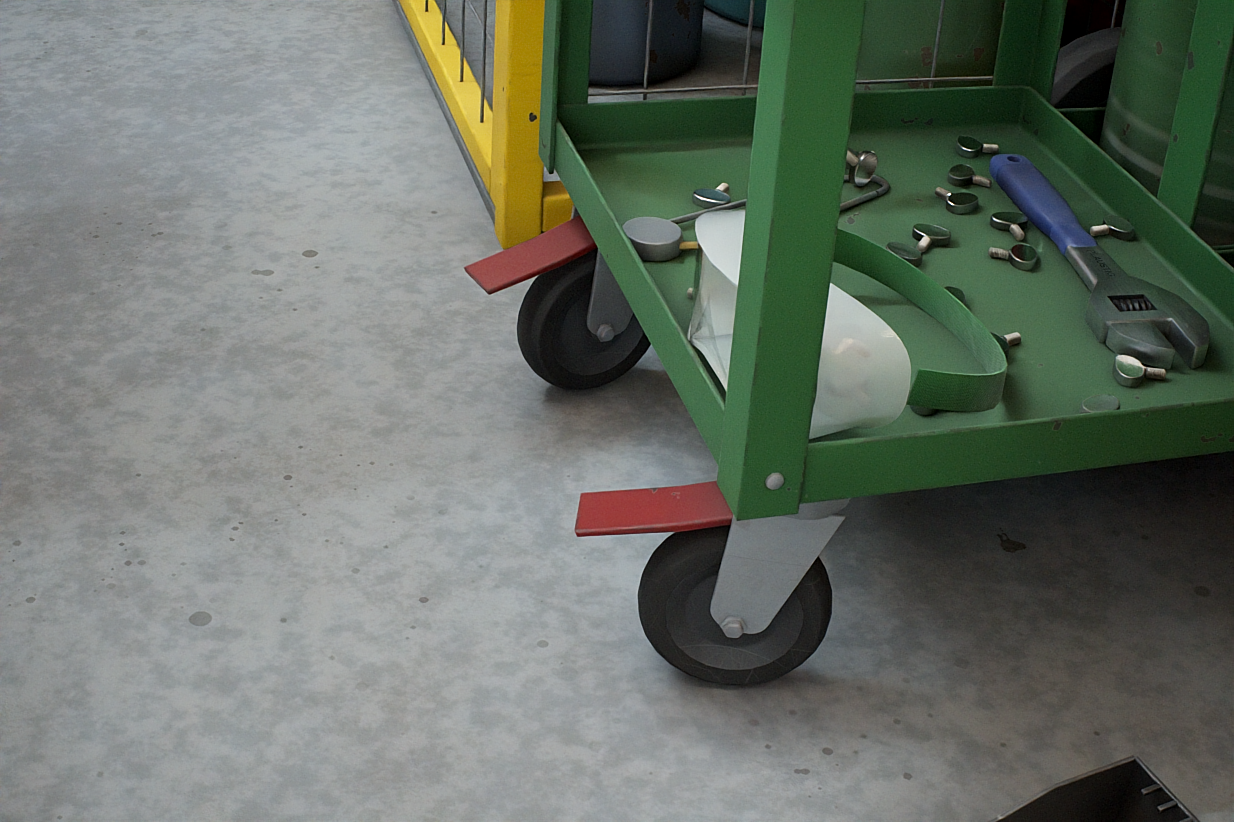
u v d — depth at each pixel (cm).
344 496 105.9
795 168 72.0
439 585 99.3
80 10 173.0
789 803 86.2
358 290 127.0
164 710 89.3
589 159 112.1
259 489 106.0
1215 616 100.0
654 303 92.2
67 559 99.2
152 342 119.6
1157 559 104.4
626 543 103.5
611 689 92.7
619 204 106.9
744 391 78.6
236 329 121.6
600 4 152.9
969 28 144.6
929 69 147.1
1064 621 99.1
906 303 98.4
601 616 97.7
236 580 98.6
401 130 150.7
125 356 117.9
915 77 147.9
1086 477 111.5
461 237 134.6
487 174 136.8
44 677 90.7
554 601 98.6
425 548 102.1
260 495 105.5
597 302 112.3
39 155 144.0
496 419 113.8
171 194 138.7
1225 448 87.6
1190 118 100.6
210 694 90.5
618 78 156.7
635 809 85.4
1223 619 99.8
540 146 112.9
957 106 118.9
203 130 149.2
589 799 85.8
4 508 102.9
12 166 142.0
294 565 100.0
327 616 96.4
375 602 97.7
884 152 115.6
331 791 85.2
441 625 96.4
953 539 105.3
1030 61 118.7
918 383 83.9
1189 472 112.6
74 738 87.0
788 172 72.1
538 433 112.7
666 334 90.6
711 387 84.3
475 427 112.9
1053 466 85.1
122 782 84.7
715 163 112.6
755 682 92.4
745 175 111.3
